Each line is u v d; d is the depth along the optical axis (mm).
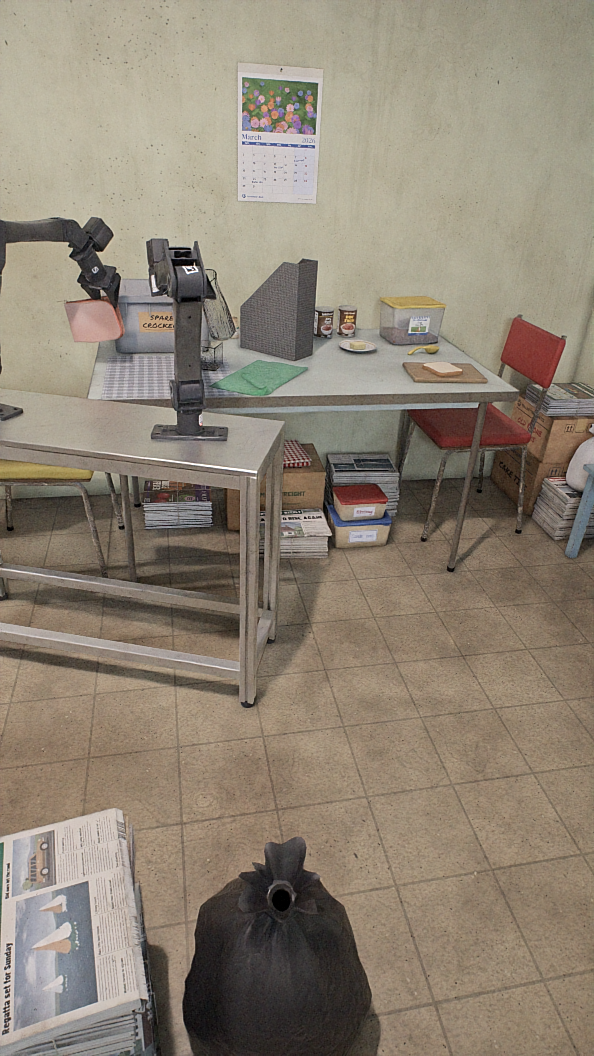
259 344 2350
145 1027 1012
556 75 2448
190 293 1439
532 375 2575
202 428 1663
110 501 2892
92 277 1873
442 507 2995
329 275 2652
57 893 955
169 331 2256
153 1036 1009
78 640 1893
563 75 2452
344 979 1100
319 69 2288
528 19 2340
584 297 2917
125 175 2338
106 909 940
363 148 2443
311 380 2117
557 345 2436
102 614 2216
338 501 2594
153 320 2223
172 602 2117
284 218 2511
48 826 1045
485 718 1895
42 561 2468
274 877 1094
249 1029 1025
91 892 959
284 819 1583
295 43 2241
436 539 2748
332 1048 1076
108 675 1970
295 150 2399
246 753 1746
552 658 2135
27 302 2485
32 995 841
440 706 1927
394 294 2743
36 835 1031
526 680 2040
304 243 2571
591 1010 1266
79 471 2139
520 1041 1216
